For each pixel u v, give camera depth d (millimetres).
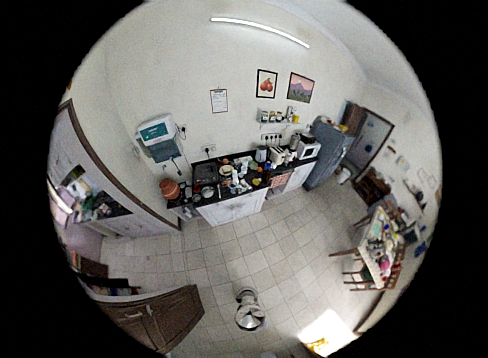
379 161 1360
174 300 398
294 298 729
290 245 1316
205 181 1053
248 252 1268
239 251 1276
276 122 1113
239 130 1196
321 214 1659
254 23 349
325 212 1681
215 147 1204
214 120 998
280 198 1960
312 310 521
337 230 1377
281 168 1323
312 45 545
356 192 1989
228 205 1157
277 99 1043
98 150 296
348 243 1148
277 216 1690
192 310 466
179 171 1254
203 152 1184
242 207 1357
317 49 582
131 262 782
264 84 866
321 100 1201
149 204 870
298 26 365
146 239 1166
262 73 771
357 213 1549
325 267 969
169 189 1006
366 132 2149
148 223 965
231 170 1256
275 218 1664
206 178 1084
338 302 467
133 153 731
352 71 803
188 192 1278
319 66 771
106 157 379
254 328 288
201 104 829
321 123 1344
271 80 847
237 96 895
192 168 1282
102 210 508
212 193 1018
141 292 497
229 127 1122
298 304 648
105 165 368
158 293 412
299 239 1371
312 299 655
